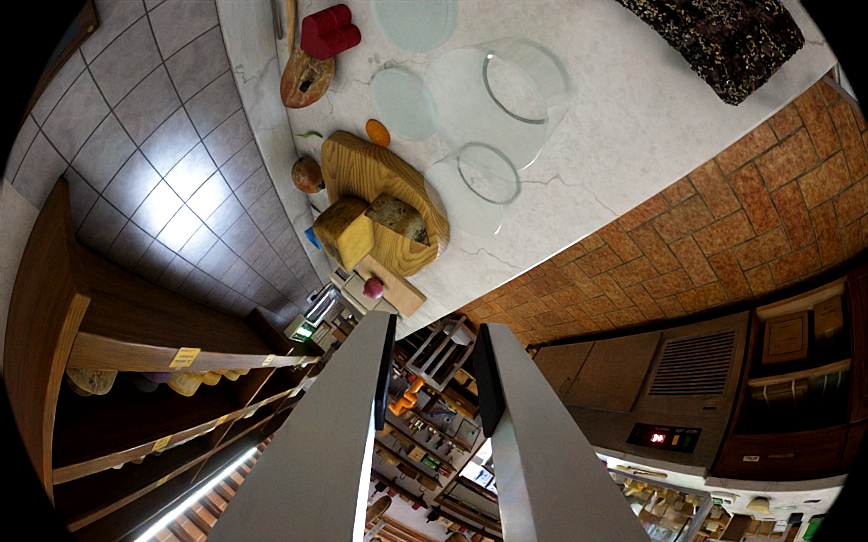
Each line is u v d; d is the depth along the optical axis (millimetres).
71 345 113
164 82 222
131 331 269
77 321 121
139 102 201
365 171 463
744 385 661
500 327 89
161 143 299
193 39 211
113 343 193
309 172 636
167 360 339
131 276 365
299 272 1335
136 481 356
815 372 322
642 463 861
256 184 643
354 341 73
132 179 278
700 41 71
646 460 855
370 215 470
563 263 1793
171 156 340
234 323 905
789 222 524
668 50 113
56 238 104
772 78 59
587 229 303
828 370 256
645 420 1074
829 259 367
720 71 74
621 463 1013
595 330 2078
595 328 2060
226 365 601
